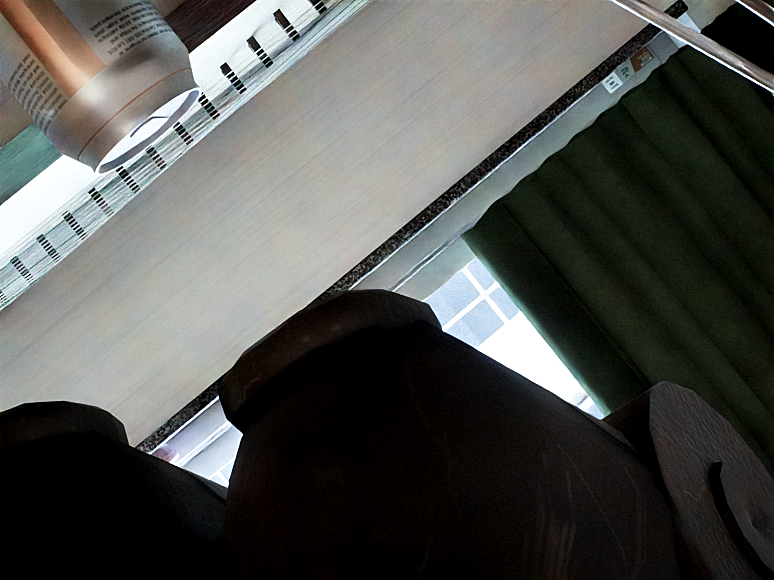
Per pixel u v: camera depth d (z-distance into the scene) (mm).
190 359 2083
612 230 2024
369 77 2128
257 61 1925
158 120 611
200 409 2050
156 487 68
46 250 1878
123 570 65
